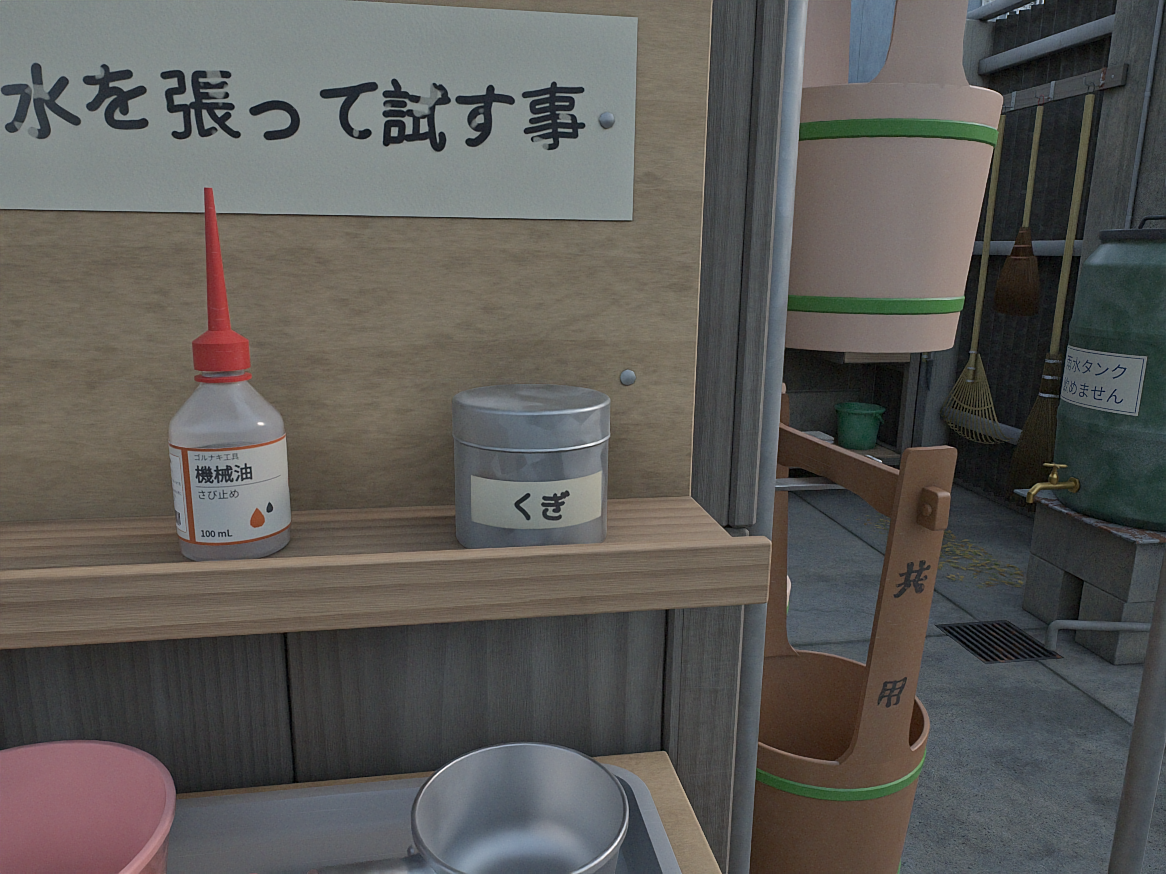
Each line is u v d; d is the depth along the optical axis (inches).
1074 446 93.38
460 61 16.12
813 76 33.46
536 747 17.39
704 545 14.10
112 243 15.86
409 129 16.24
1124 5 111.93
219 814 17.87
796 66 21.36
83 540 15.58
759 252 19.15
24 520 16.69
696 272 17.84
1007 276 131.49
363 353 17.07
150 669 19.28
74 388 16.31
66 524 16.45
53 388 16.24
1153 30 107.52
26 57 14.93
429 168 16.45
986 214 149.29
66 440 16.49
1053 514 99.70
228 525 14.26
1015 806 67.60
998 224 146.67
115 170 15.55
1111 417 88.80
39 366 16.12
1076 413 92.93
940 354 158.09
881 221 26.54
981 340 151.32
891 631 28.82
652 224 17.46
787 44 21.21
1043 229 135.49
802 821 31.42
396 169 16.36
